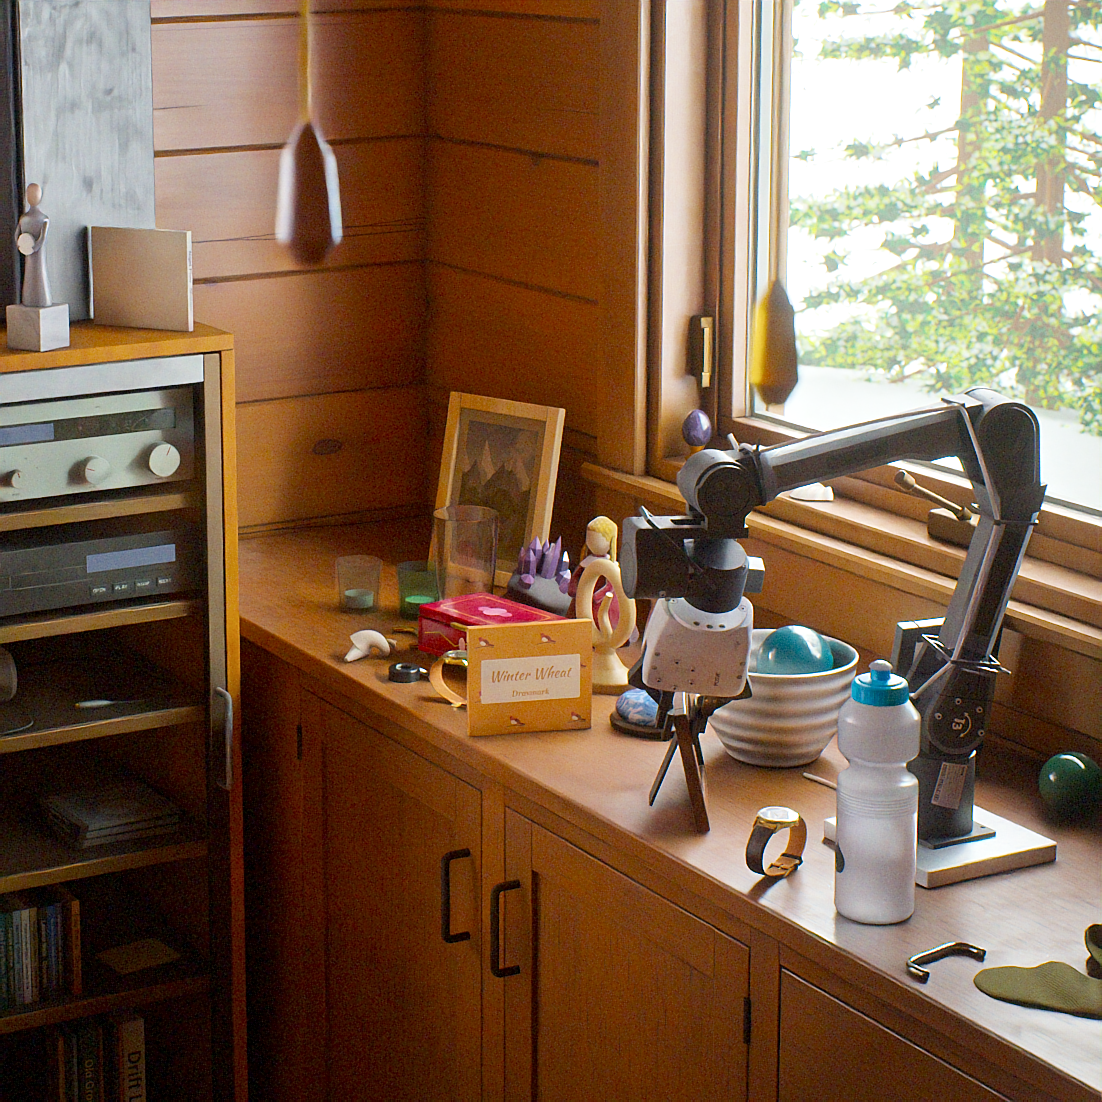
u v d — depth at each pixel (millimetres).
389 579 3633
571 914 2832
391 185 3906
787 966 2475
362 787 3250
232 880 3402
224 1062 3439
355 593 3500
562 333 3627
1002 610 2547
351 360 3924
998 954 2351
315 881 3377
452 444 3649
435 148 3893
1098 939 2336
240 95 3776
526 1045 2929
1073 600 2777
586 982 2817
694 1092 2650
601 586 3300
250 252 3822
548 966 2886
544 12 3592
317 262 778
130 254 3320
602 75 3444
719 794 2768
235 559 3330
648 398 3460
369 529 3911
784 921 2441
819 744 2833
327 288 3887
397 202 3915
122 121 3367
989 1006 2244
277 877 3480
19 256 3304
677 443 3455
